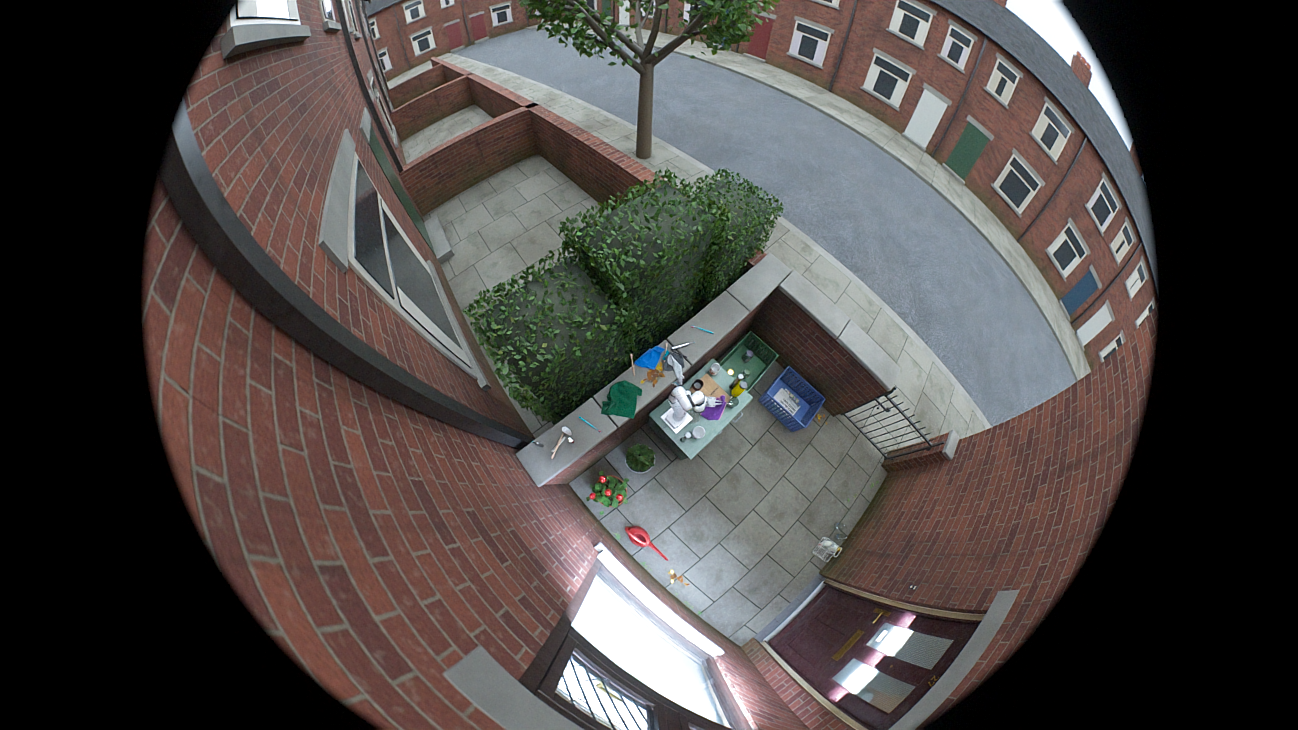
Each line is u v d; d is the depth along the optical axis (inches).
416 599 11.11
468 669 7.84
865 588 50.62
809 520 90.13
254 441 6.31
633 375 82.05
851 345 87.97
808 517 90.86
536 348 59.65
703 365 109.16
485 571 22.46
